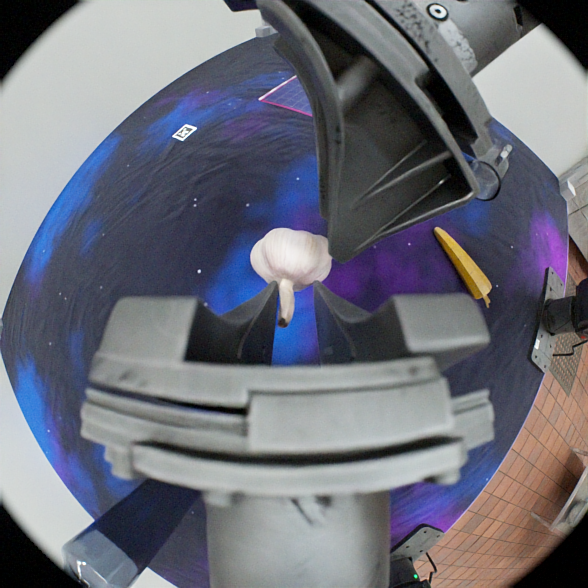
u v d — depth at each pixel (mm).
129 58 258
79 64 173
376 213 96
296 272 138
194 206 305
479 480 206
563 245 277
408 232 286
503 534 583
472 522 670
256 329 81
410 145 69
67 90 196
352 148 73
